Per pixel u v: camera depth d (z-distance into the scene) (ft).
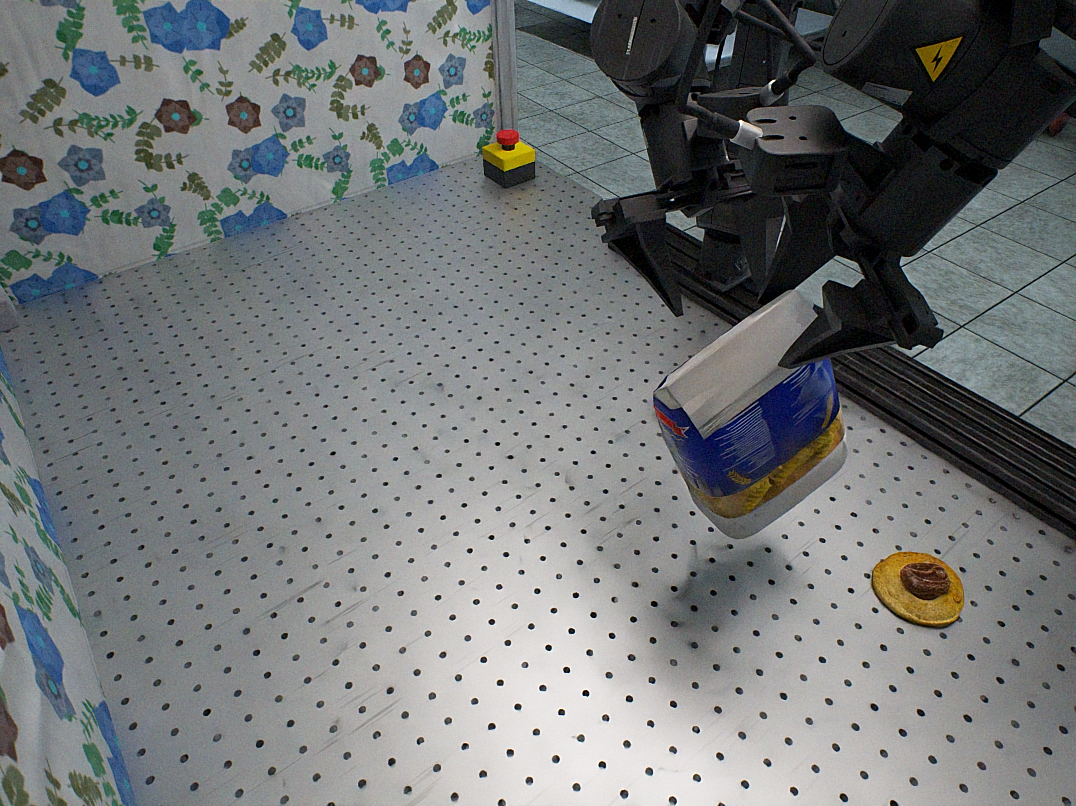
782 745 1.758
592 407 2.662
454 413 2.647
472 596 2.077
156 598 2.084
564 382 2.768
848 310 1.226
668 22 1.430
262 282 3.312
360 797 1.683
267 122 3.427
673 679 1.886
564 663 1.922
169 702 1.856
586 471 2.428
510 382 2.772
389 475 2.425
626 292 3.216
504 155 3.894
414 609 2.048
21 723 1.298
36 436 2.584
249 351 2.934
